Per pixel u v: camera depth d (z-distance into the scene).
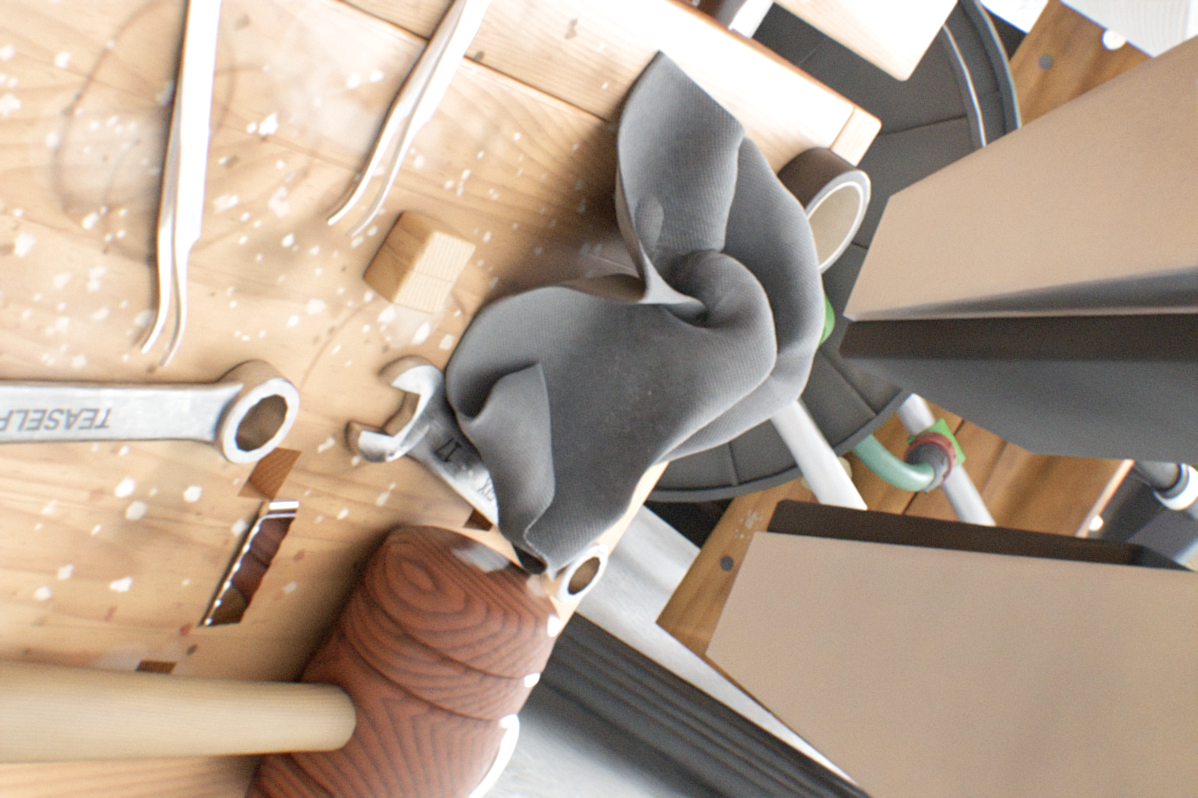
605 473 0.883
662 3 0.819
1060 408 0.110
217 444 0.747
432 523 0.894
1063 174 0.102
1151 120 0.096
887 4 0.938
